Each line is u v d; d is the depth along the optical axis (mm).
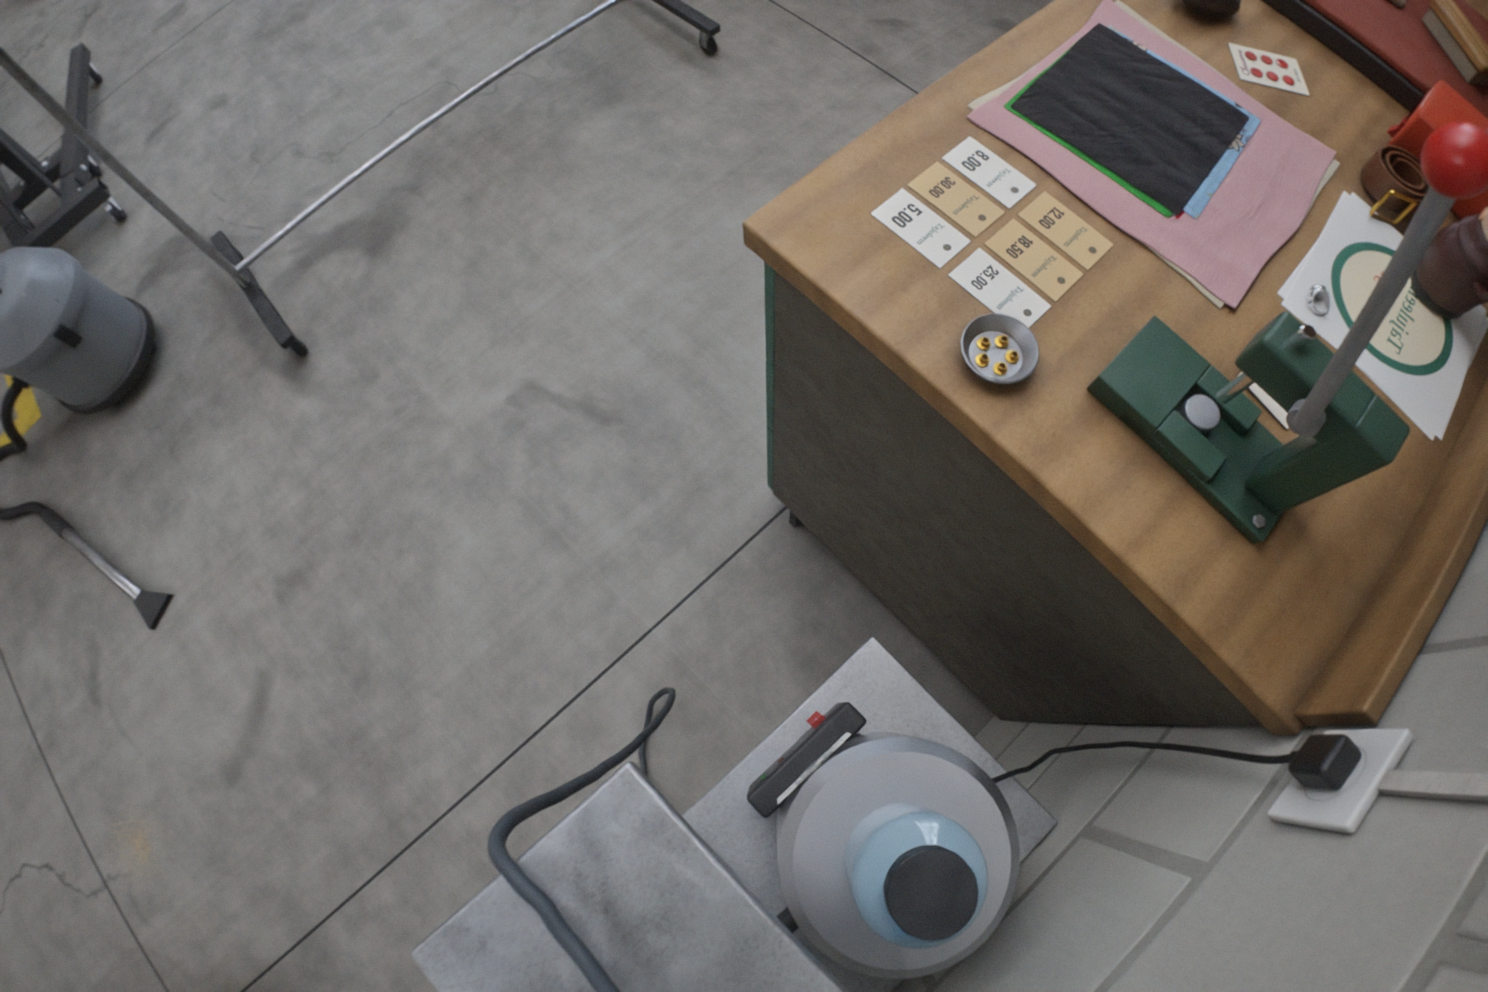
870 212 637
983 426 571
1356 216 621
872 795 575
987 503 684
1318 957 306
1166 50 690
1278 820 424
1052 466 558
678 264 1680
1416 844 306
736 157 1771
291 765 1376
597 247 1708
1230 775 532
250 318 1713
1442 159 233
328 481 1562
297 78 1989
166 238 1826
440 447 1571
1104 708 809
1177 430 533
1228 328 588
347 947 1262
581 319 1649
